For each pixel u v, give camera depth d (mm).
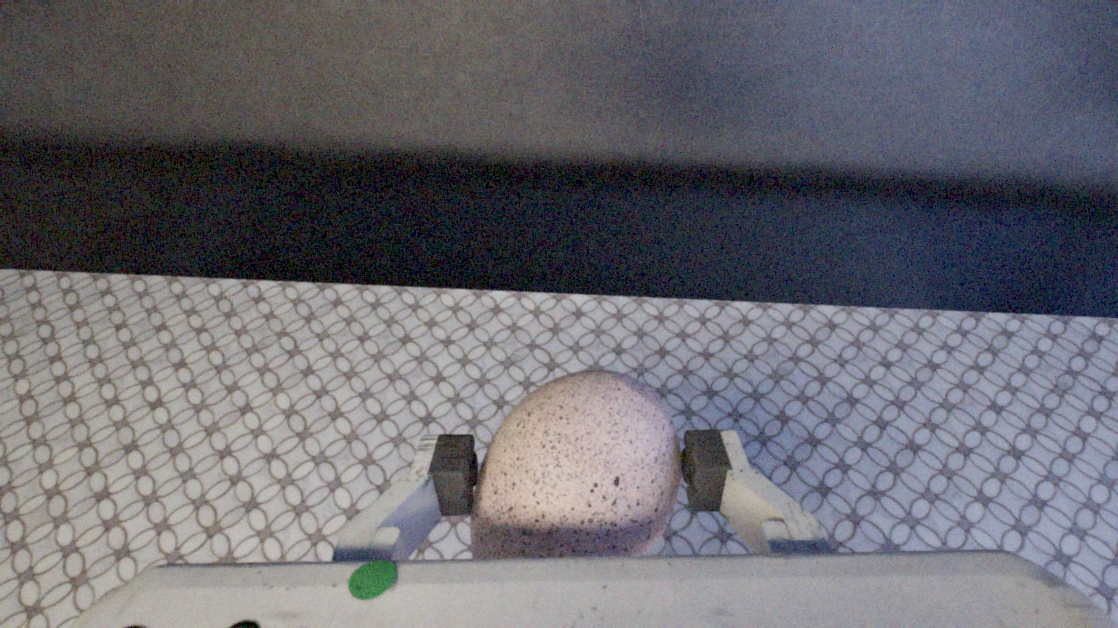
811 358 529
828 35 464
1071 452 468
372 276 777
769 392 507
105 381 523
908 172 567
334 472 466
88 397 513
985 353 530
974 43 460
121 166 646
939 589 105
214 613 104
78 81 558
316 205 673
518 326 557
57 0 492
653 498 145
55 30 515
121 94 566
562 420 147
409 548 143
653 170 591
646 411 152
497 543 147
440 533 434
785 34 466
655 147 567
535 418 150
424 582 108
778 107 520
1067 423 484
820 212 619
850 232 640
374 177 629
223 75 539
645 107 531
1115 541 424
